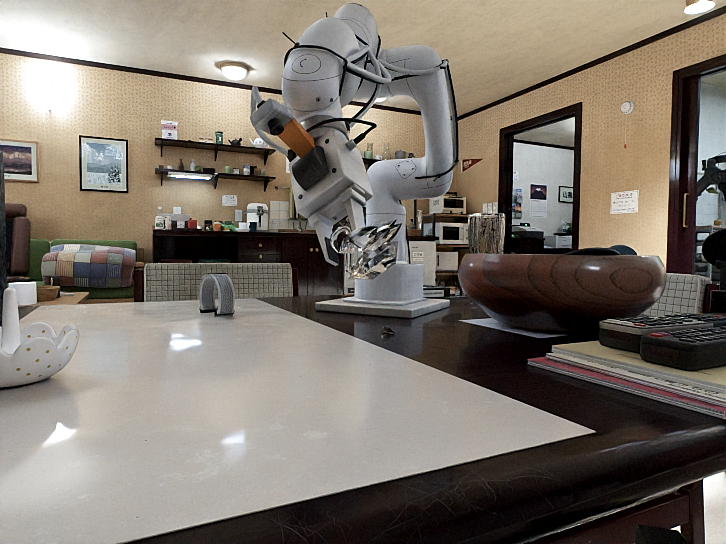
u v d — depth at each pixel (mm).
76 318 790
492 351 565
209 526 203
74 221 4356
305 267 4721
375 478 245
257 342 601
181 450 277
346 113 5428
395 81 807
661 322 493
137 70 4504
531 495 245
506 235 5347
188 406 355
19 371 383
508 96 5200
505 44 3917
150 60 4321
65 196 4319
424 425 320
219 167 4869
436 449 282
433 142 843
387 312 851
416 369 472
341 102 714
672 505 839
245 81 4839
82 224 4383
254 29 3692
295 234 4611
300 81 589
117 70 4451
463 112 5847
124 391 390
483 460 270
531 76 4626
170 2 3299
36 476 244
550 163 7548
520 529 238
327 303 915
